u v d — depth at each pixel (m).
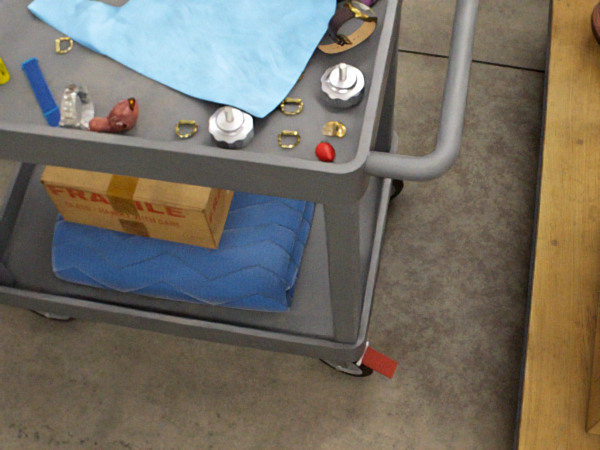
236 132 1.012
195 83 1.059
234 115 1.014
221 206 1.482
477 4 1.090
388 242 1.863
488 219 1.904
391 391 1.726
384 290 1.816
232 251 1.509
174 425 1.659
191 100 1.053
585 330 1.554
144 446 1.635
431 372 1.749
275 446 1.660
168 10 1.102
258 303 1.533
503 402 1.733
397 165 0.974
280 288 1.519
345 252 1.171
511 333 1.797
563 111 1.751
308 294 1.609
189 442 1.648
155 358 1.714
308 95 1.068
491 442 1.697
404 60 2.069
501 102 2.038
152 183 1.391
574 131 1.732
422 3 2.149
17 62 1.061
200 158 0.961
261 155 0.958
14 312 1.726
